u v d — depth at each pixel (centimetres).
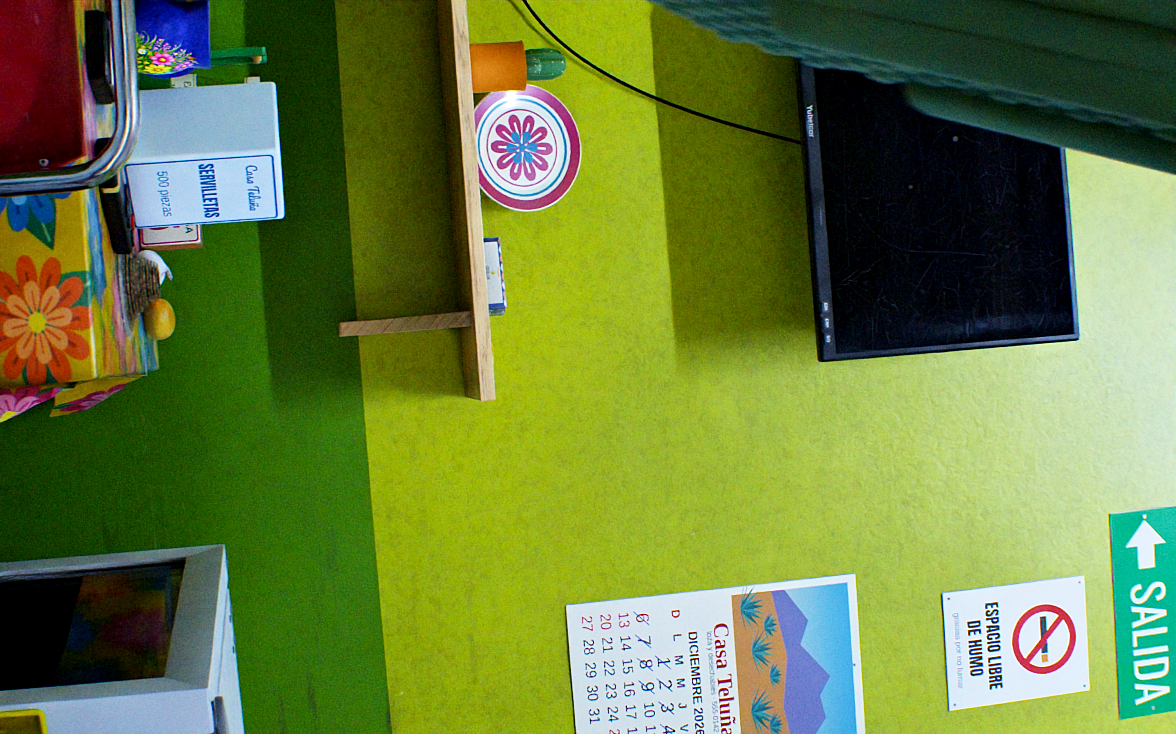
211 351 256.5
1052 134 14.8
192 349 256.0
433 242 262.9
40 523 251.6
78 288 166.4
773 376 272.9
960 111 15.5
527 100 263.1
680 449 270.0
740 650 271.5
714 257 271.1
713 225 271.1
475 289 242.0
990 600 279.4
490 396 242.4
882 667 276.3
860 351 257.2
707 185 270.9
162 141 204.6
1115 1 11.9
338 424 260.0
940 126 259.7
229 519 256.9
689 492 270.3
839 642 274.6
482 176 258.8
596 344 267.6
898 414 276.8
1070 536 282.5
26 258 165.0
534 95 263.4
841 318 256.6
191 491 255.9
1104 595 283.7
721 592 270.9
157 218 211.3
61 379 166.1
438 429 263.0
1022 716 280.9
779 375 273.0
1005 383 280.3
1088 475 283.1
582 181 267.2
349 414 260.4
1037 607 281.0
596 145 267.6
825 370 274.5
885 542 276.4
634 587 268.6
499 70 244.6
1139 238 284.9
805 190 257.2
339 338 260.1
